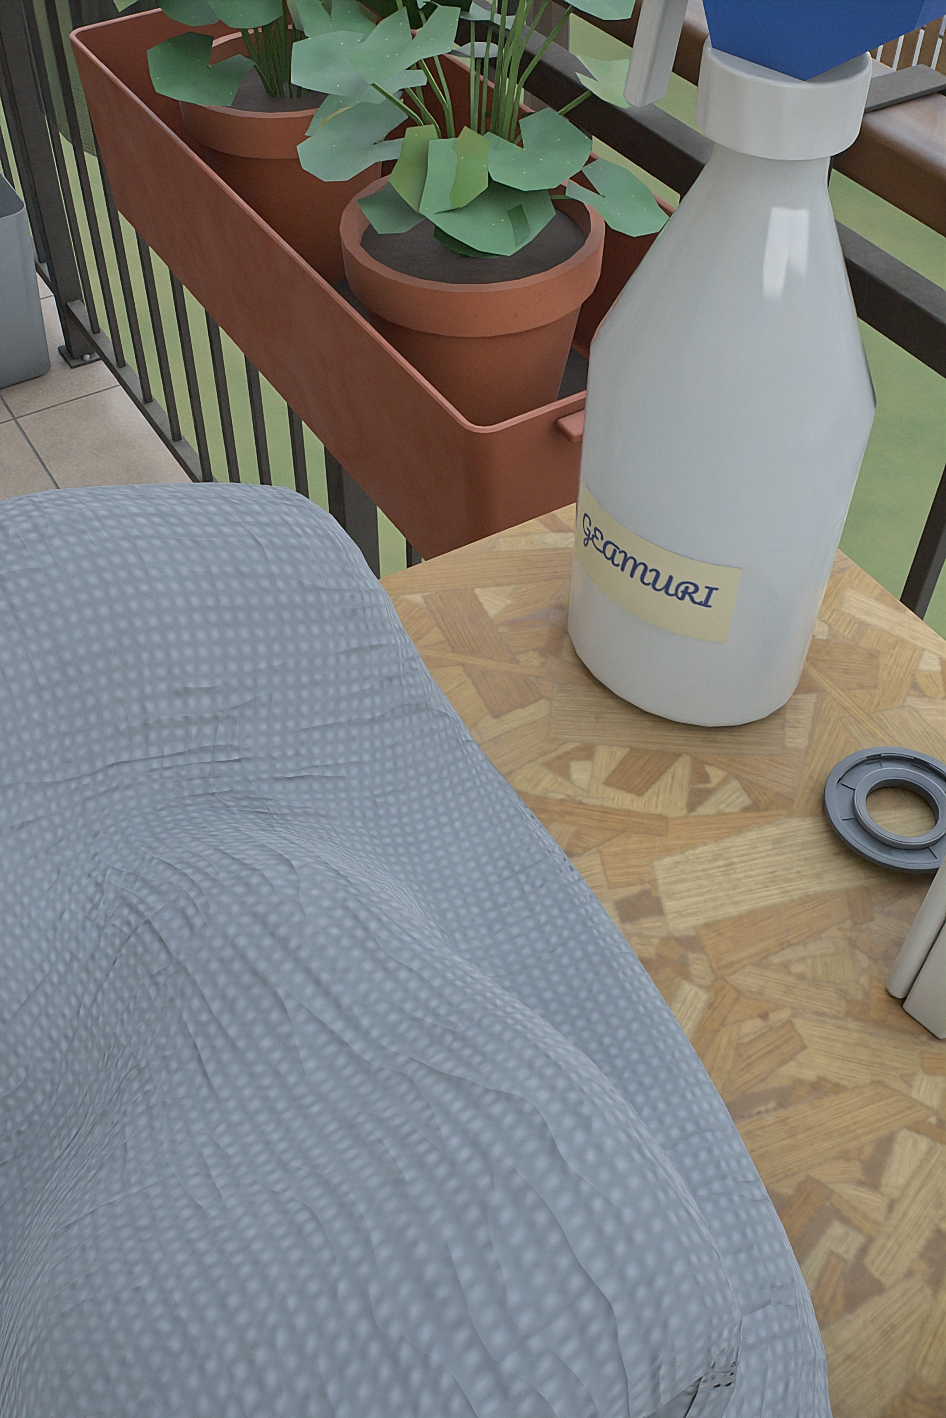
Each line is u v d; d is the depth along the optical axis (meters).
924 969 0.329
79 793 0.306
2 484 2.053
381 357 0.614
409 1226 0.210
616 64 0.621
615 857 0.375
